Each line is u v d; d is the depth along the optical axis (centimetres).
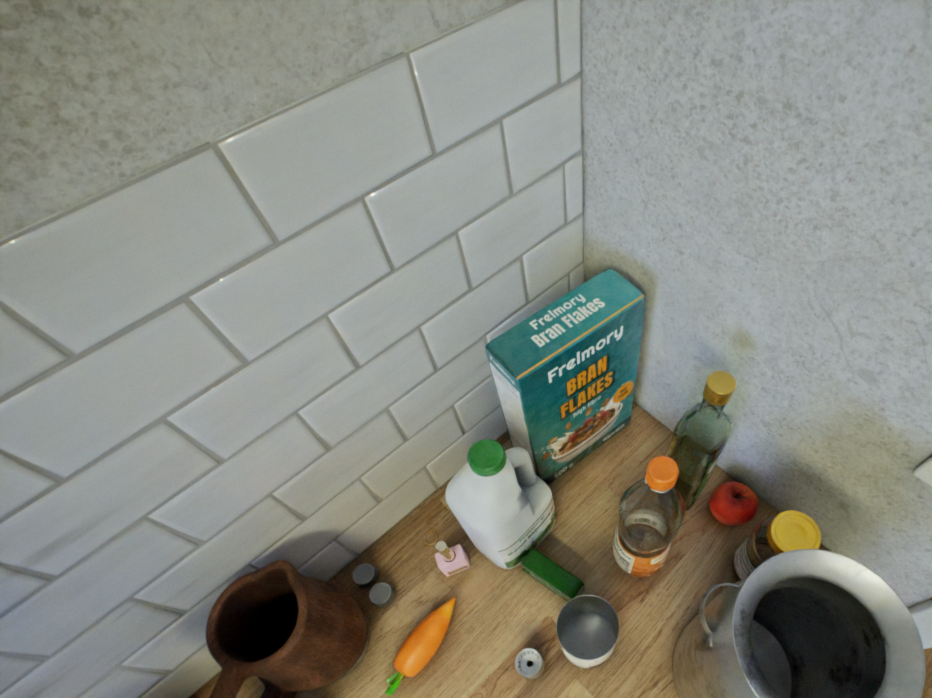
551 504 69.6
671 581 73.3
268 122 33.6
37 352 32.1
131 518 44.1
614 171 55.8
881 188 38.2
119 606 49.2
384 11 34.9
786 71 37.4
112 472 40.4
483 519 58.0
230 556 55.7
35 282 30.0
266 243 38.1
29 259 29.2
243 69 31.4
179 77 29.5
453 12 38.2
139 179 30.7
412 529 77.0
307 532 62.8
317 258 41.8
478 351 65.5
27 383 32.9
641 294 59.9
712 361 65.7
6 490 35.7
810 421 60.3
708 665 49.2
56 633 45.7
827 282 46.6
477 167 47.7
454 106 42.3
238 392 44.1
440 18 37.8
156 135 30.3
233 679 51.7
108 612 48.6
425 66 38.6
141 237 32.4
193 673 63.7
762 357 58.9
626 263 64.7
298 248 40.1
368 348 51.6
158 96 29.3
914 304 42.3
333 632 59.0
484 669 68.0
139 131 29.7
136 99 28.8
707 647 49.7
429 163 44.0
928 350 44.1
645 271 63.2
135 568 47.6
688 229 53.9
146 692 59.7
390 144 40.3
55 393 34.2
